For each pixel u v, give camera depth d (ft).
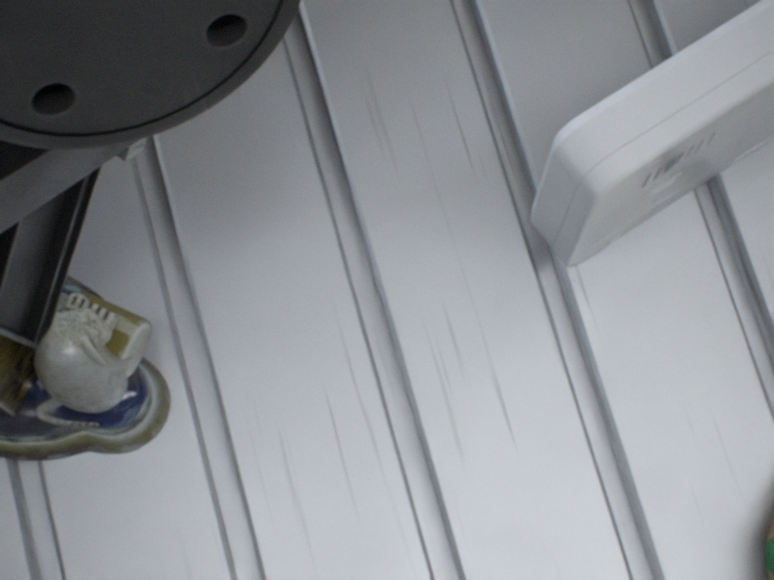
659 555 1.593
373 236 1.688
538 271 1.720
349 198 1.742
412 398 1.639
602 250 1.686
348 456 1.618
